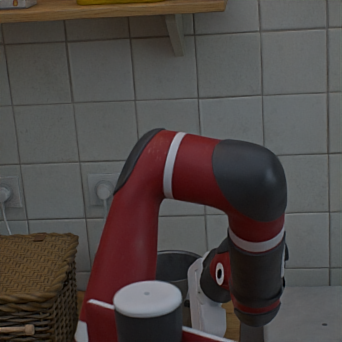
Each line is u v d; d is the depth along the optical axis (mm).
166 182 1248
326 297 1983
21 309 1745
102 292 1245
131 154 1274
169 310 989
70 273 1975
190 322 1938
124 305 993
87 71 2035
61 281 1794
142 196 1250
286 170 2066
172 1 1783
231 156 1220
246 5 1947
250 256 1338
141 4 1771
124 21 1987
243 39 1973
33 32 2018
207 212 2123
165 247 2165
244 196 1216
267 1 1939
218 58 1993
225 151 1227
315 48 1963
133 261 1247
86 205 2150
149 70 2019
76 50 2021
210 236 2143
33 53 2034
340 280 2146
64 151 2108
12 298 1724
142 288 1029
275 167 1221
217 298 1705
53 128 2091
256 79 2001
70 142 2098
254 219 1254
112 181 2110
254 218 1252
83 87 2050
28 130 2100
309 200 2085
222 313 1735
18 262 1887
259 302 1455
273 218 1264
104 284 1246
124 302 998
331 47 1958
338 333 1823
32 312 1752
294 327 1860
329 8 1930
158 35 1990
